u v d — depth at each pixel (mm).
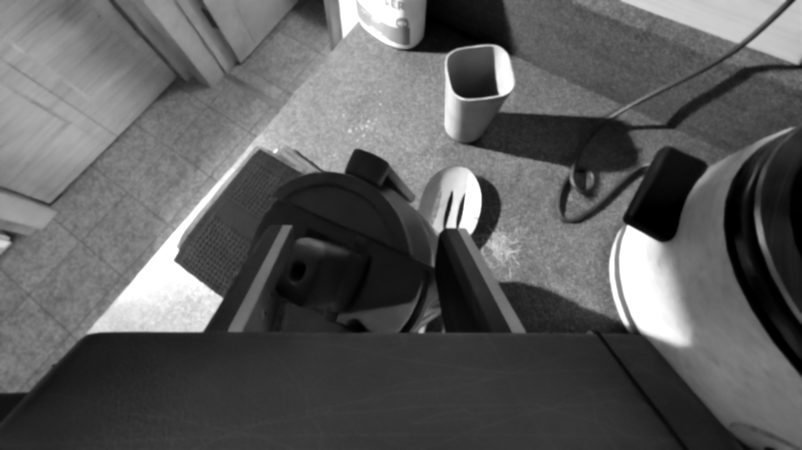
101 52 1351
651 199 282
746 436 278
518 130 439
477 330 77
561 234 395
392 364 53
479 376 52
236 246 390
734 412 270
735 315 228
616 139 427
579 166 419
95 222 1455
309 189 132
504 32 455
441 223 405
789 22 310
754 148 255
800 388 210
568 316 368
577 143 429
